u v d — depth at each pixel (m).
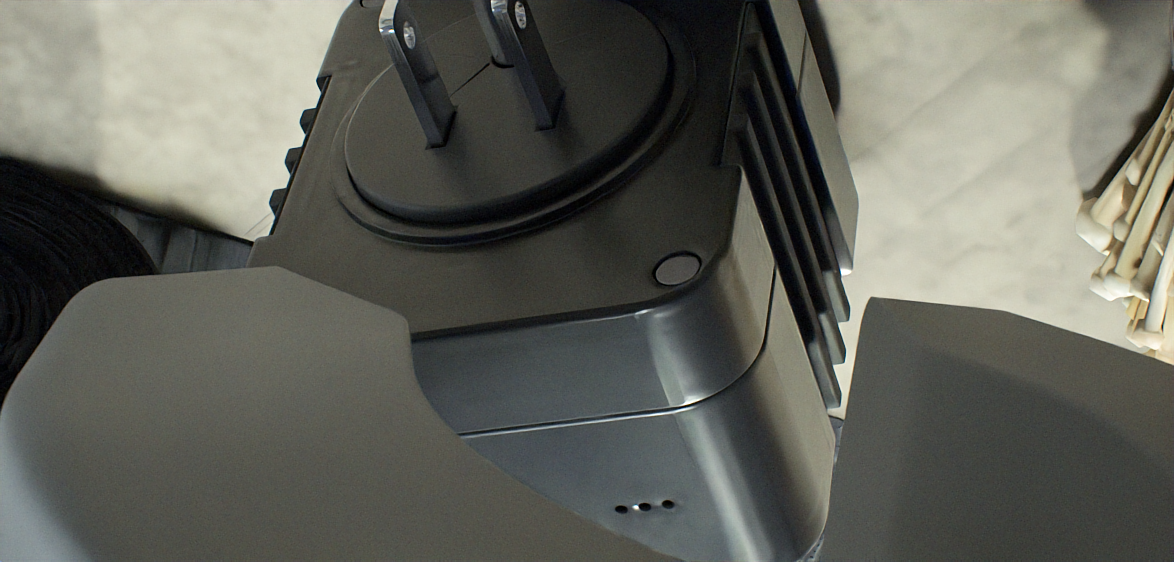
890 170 0.311
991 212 0.313
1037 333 0.181
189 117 0.323
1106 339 0.324
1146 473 0.144
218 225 0.335
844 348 0.284
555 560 0.120
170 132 0.325
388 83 0.275
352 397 0.139
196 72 0.318
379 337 0.155
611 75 0.262
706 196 0.246
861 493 0.188
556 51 0.269
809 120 0.282
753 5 0.270
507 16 0.250
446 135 0.264
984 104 0.301
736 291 0.241
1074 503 0.153
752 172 0.257
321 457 0.129
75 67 0.320
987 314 0.189
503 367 0.244
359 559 0.118
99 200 0.333
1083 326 0.323
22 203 0.327
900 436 0.174
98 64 0.319
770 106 0.269
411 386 0.142
